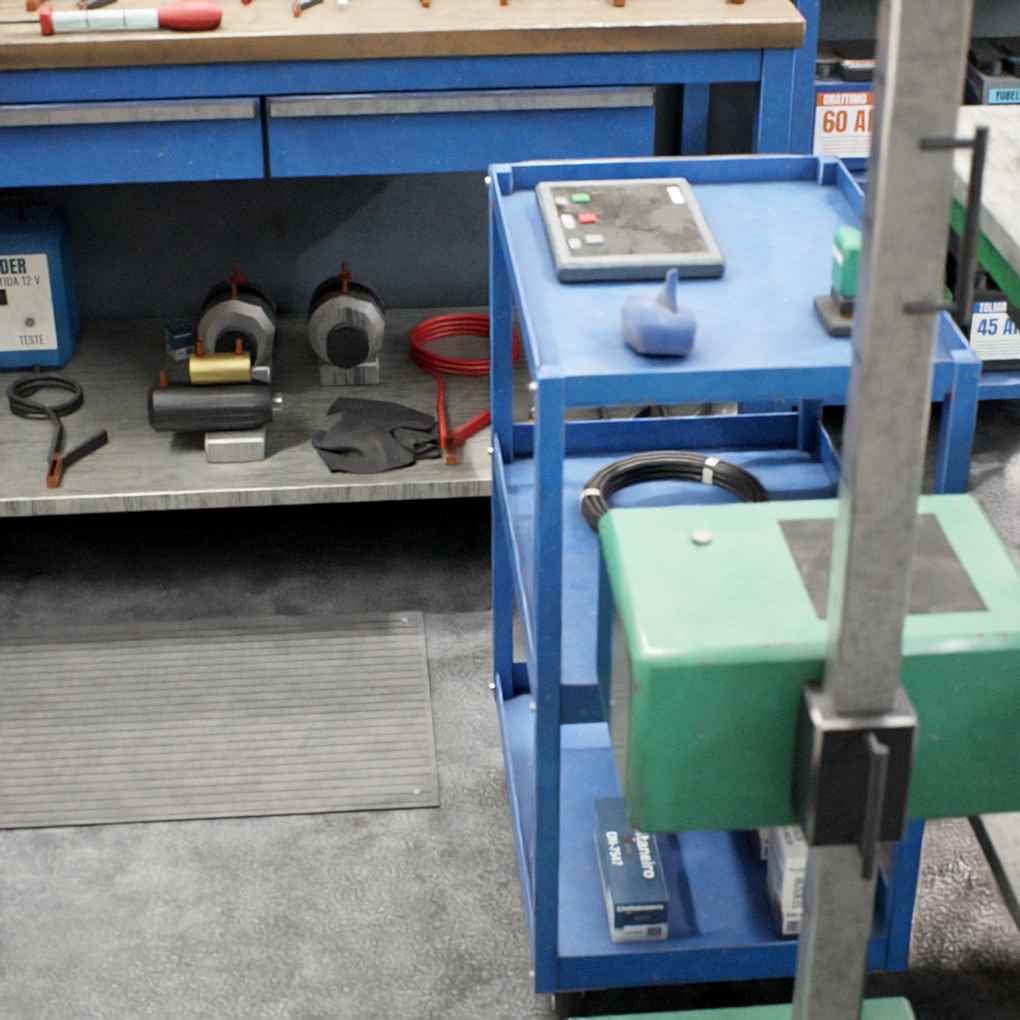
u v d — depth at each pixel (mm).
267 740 2791
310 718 2838
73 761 2748
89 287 3587
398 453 3096
